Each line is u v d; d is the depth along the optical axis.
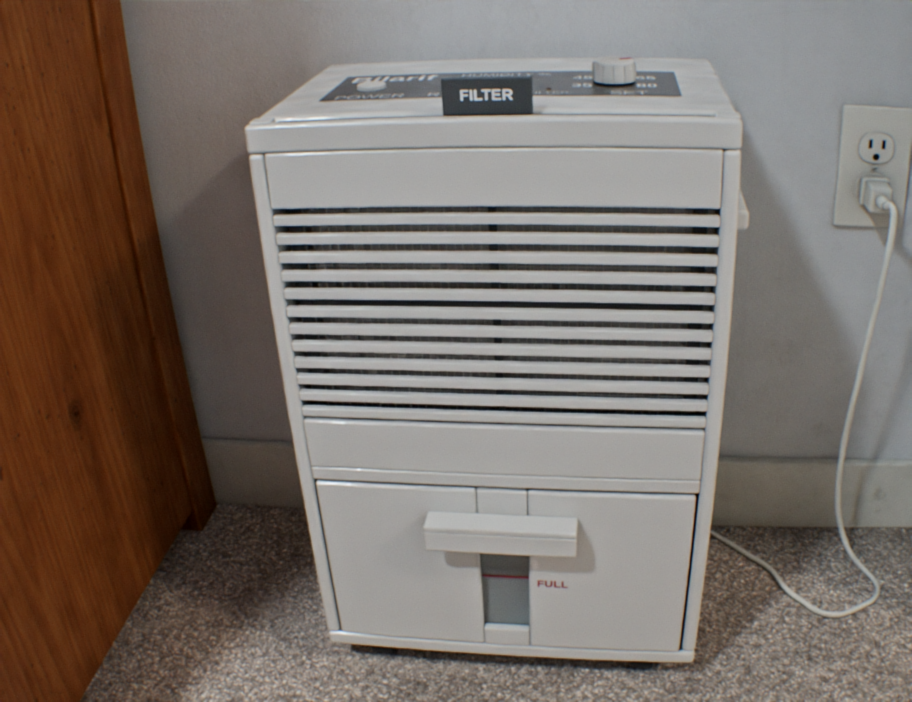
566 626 0.786
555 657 0.807
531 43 0.800
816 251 0.848
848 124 0.782
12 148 0.677
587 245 0.652
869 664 0.799
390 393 0.705
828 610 0.867
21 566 0.700
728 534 0.984
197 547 1.017
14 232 0.687
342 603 0.813
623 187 0.600
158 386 0.945
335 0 0.806
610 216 0.612
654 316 0.640
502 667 0.842
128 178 0.855
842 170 0.803
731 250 0.608
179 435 0.983
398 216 0.634
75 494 0.786
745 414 0.941
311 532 0.779
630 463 0.698
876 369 0.894
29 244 0.709
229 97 0.864
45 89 0.715
